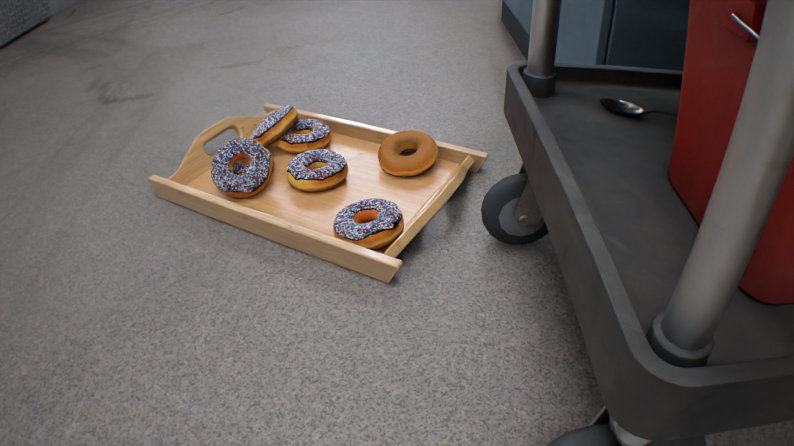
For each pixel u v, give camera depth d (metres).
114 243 0.682
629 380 0.258
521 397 0.490
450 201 0.751
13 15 1.641
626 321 0.269
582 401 0.483
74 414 0.462
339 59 1.227
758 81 0.173
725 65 0.303
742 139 0.187
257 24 1.512
